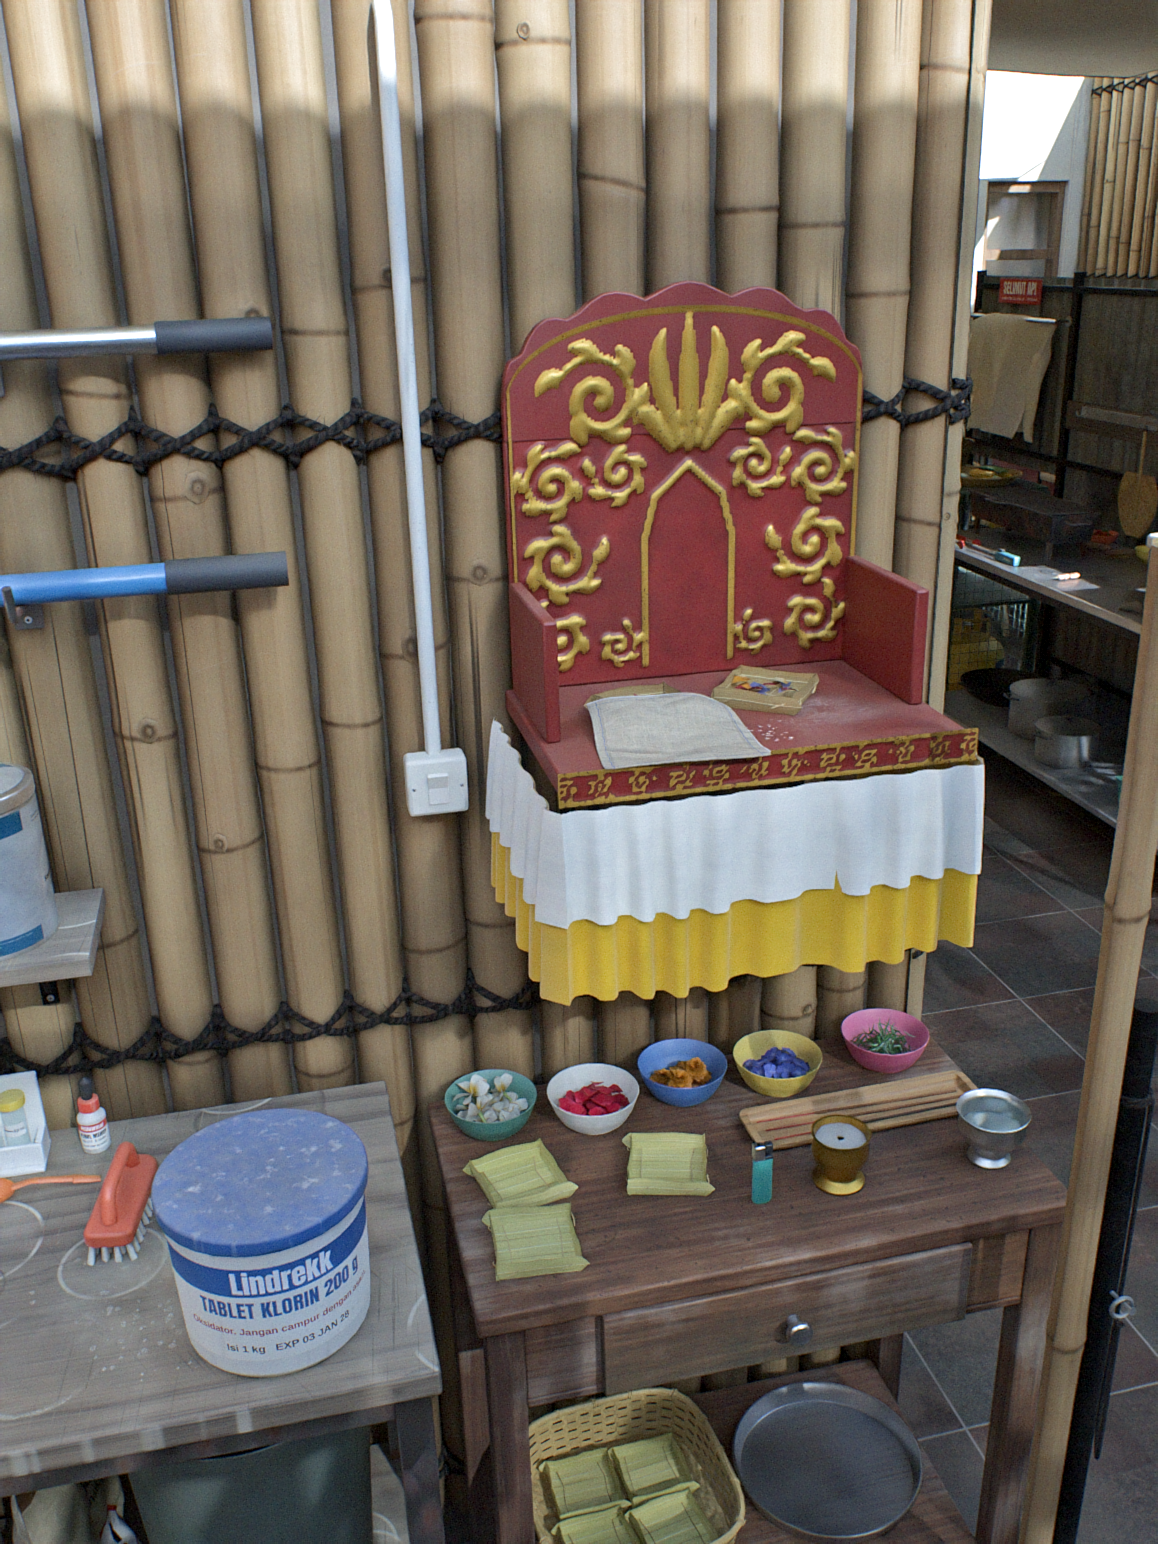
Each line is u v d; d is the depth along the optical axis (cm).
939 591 167.0
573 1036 178.0
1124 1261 138.9
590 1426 192.5
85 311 134.4
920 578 166.6
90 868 154.6
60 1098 164.0
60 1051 162.3
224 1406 122.8
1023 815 456.4
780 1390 198.6
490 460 149.1
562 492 149.9
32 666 145.4
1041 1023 335.2
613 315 144.0
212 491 144.3
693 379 148.1
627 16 136.7
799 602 160.6
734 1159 162.4
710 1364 148.3
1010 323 506.0
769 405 151.8
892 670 151.6
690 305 145.5
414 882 165.6
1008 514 468.9
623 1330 143.6
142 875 157.8
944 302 154.8
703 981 140.9
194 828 159.3
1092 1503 206.6
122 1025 162.5
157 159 131.3
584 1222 152.6
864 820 137.5
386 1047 171.9
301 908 162.4
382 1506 182.5
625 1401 193.2
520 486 148.0
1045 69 557.2
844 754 137.0
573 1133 168.1
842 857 138.8
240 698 153.4
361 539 150.4
